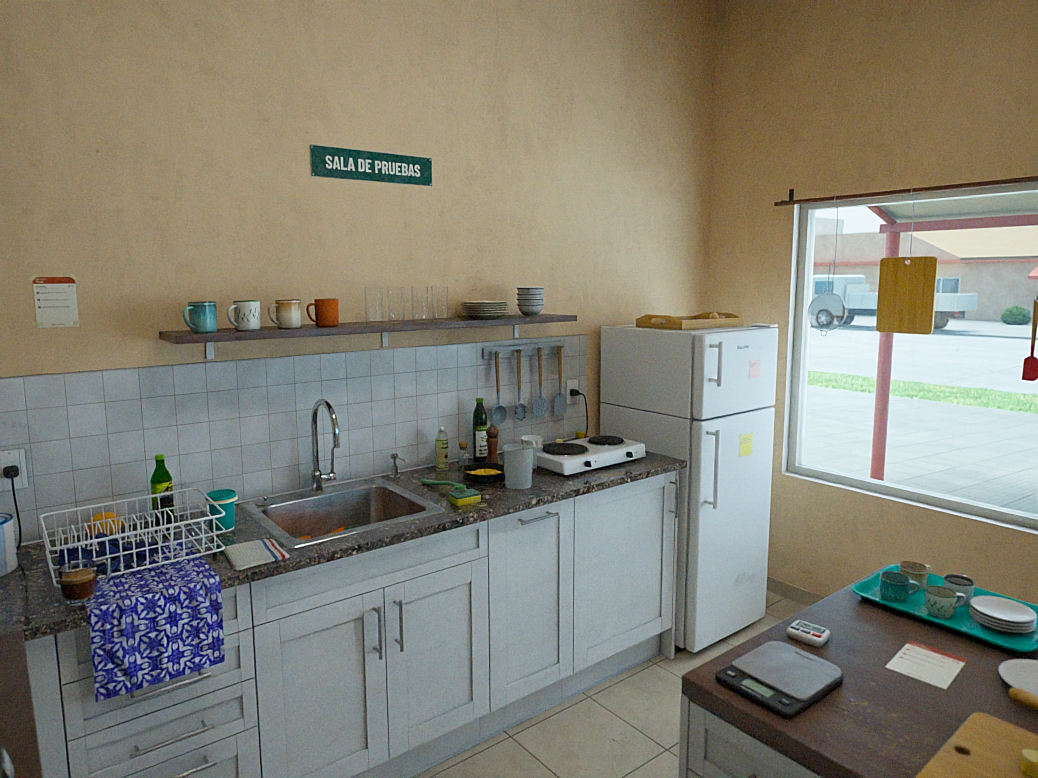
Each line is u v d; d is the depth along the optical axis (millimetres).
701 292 3863
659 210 3587
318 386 2558
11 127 1944
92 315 2108
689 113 3650
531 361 3161
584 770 2389
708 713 1312
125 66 2094
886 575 1688
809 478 3531
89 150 2060
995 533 2870
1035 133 2648
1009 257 6562
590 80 3213
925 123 2946
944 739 1163
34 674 1608
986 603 1564
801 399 3583
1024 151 2680
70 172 2038
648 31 3407
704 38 3661
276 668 1964
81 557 1836
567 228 3221
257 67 2323
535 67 3016
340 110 2510
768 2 3462
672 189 3631
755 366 3100
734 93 3656
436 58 2722
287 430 2504
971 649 1441
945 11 2852
